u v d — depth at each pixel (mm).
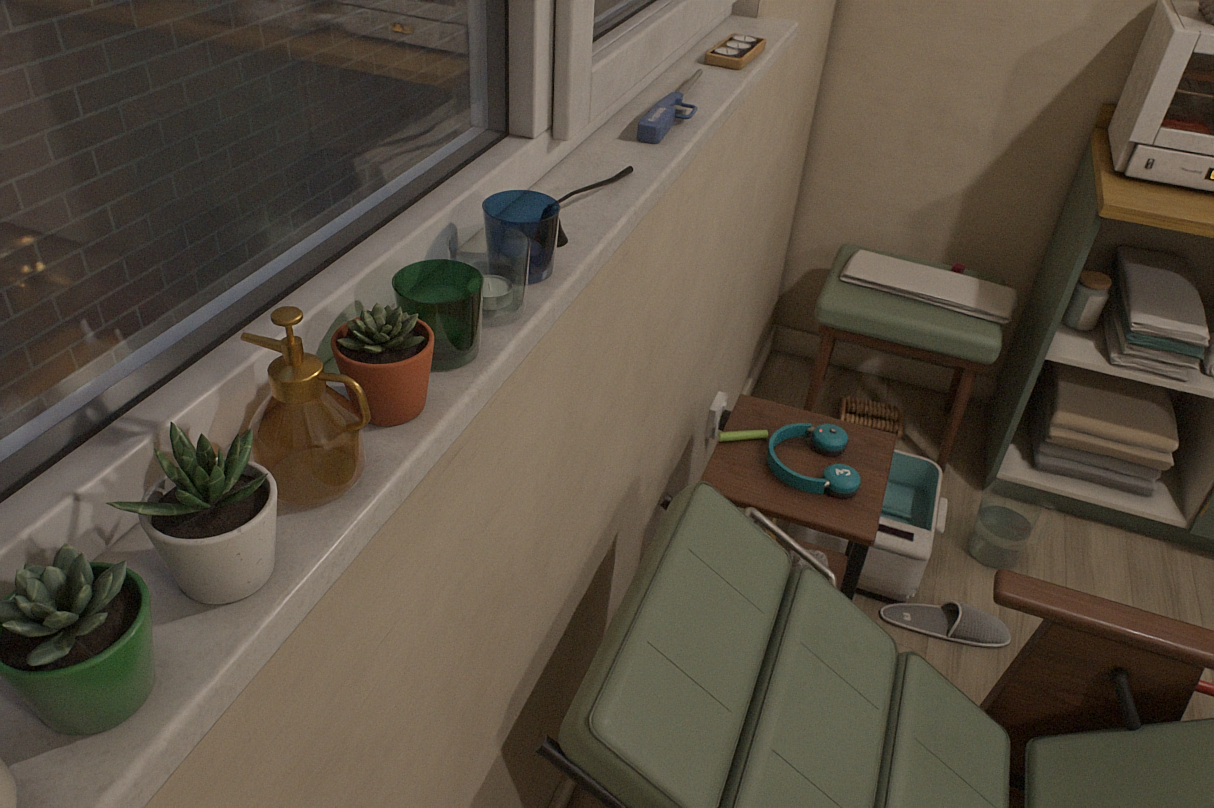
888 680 1492
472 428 889
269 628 510
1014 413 2418
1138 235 2532
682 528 1412
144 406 571
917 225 2746
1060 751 1532
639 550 1882
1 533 481
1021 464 2564
